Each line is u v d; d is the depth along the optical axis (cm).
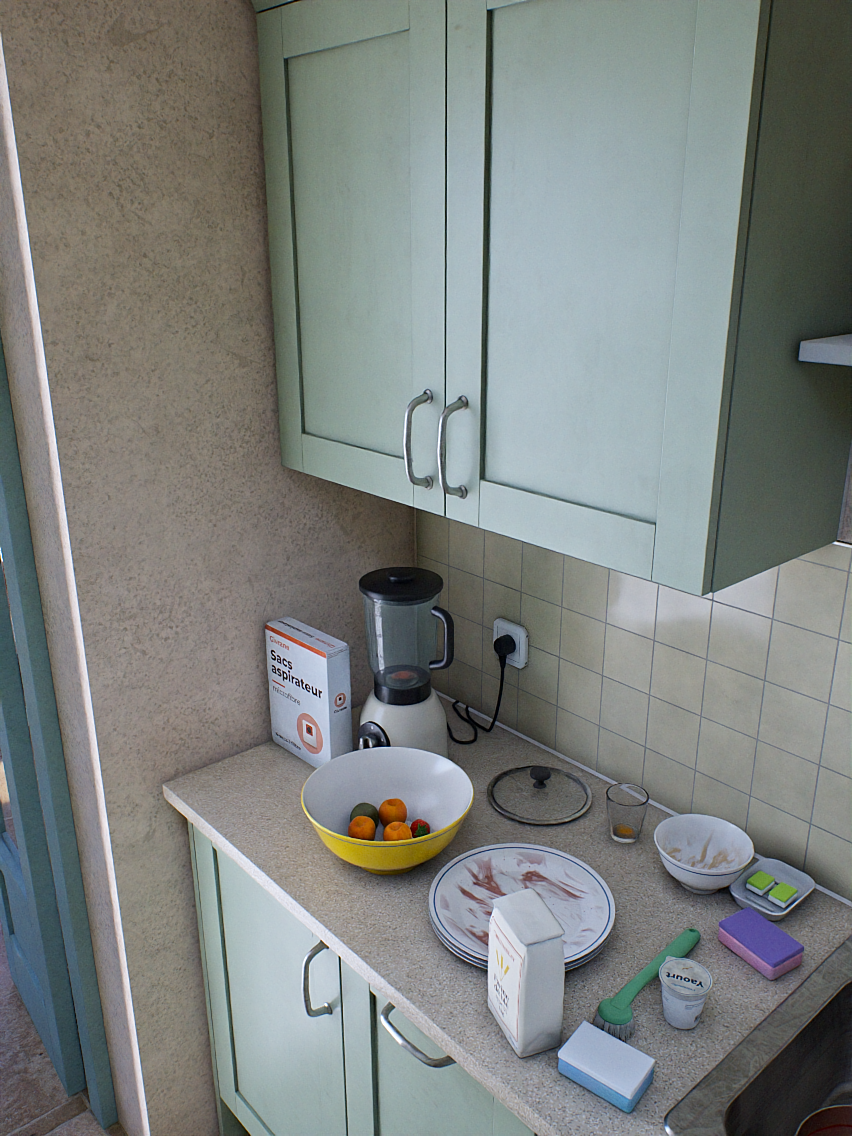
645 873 147.5
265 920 163.2
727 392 102.4
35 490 158.5
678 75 98.3
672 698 157.1
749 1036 117.1
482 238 122.7
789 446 114.0
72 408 146.7
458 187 123.9
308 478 179.3
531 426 124.7
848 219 109.9
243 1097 190.1
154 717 170.1
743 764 149.3
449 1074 128.9
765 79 92.8
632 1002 122.9
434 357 134.6
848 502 128.2
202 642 172.8
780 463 113.6
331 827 152.1
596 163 108.1
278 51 145.8
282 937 159.5
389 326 141.8
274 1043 172.3
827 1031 124.5
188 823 177.7
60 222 138.7
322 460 161.6
